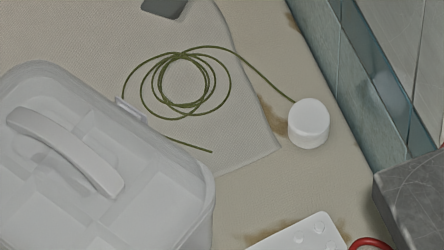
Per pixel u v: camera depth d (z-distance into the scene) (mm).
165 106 1592
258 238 1465
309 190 1504
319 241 1457
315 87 1602
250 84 1608
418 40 1269
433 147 1308
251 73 1620
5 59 1651
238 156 1538
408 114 1354
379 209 792
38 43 1666
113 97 1604
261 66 1627
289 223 1476
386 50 1369
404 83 1341
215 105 1589
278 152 1541
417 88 1307
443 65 1221
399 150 1417
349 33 1480
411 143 1370
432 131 1297
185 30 1670
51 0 1713
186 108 1588
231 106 1587
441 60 1223
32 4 1710
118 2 1706
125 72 1629
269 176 1519
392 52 1352
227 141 1553
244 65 1629
